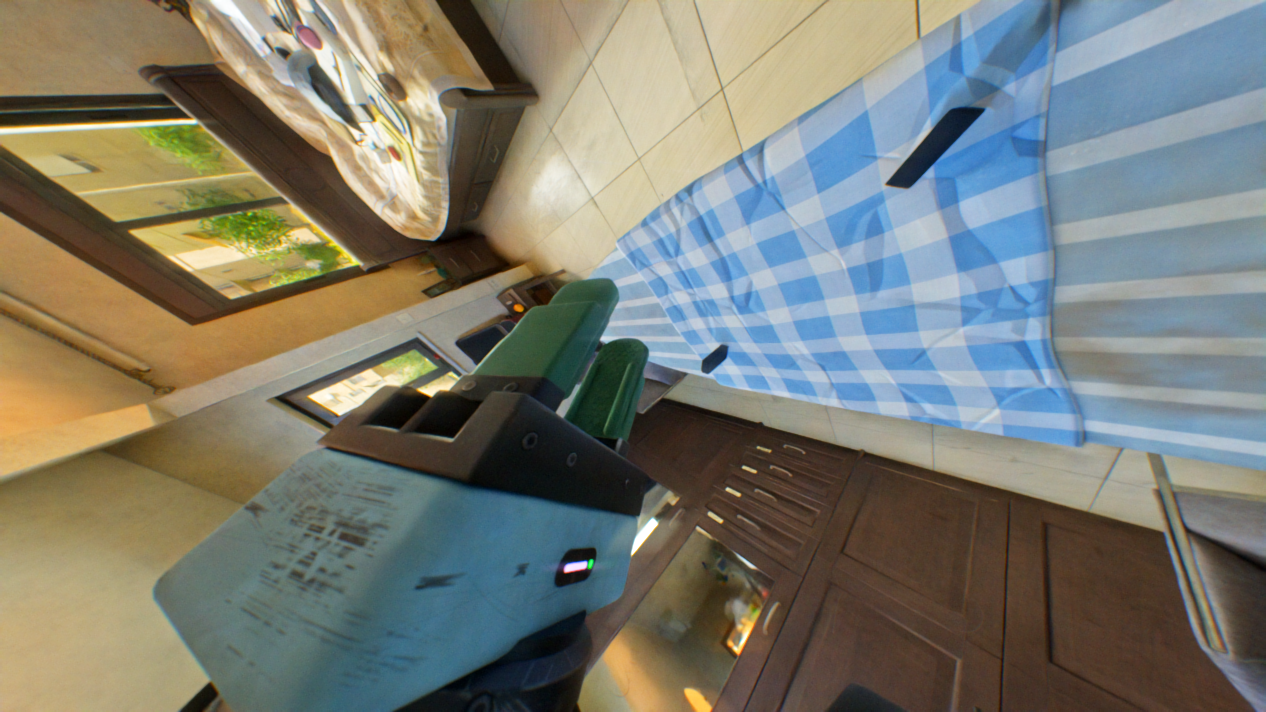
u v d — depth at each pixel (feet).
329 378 6.506
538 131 4.483
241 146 6.521
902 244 0.663
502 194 6.530
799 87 2.375
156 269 6.271
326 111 4.824
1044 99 0.431
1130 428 0.654
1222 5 0.327
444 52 3.120
